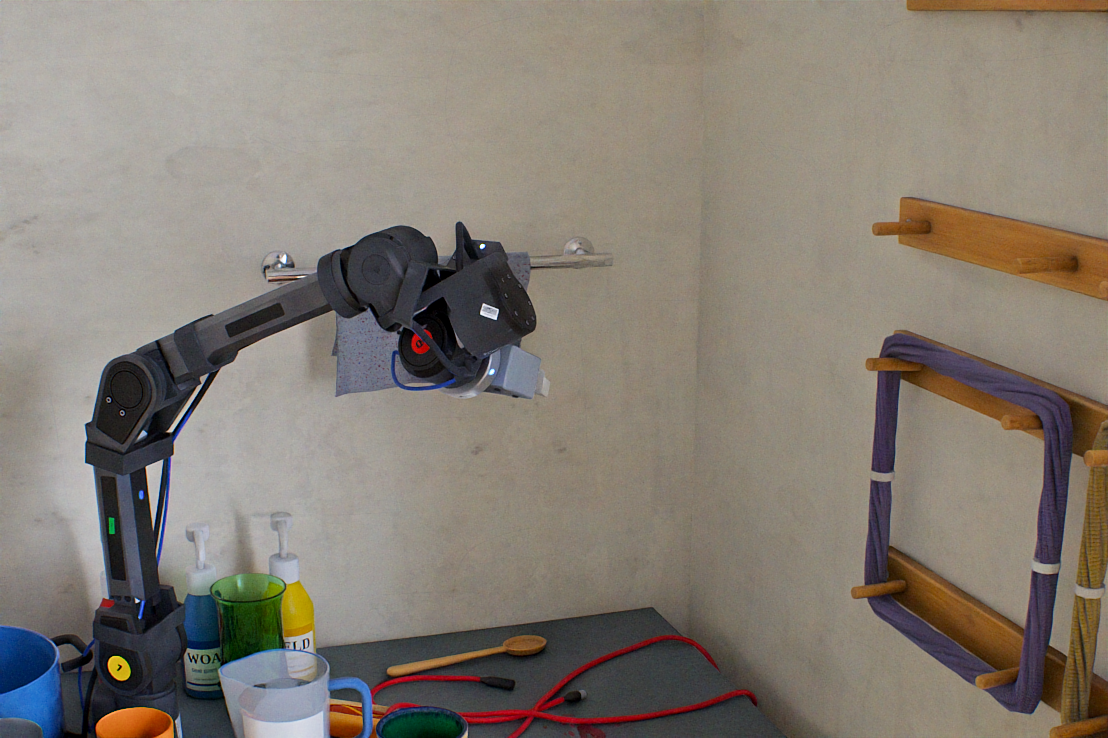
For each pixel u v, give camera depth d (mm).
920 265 1284
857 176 1380
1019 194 1132
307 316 1211
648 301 1747
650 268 1738
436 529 1719
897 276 1323
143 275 1538
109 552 1317
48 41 1448
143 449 1298
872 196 1356
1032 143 1109
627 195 1707
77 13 1452
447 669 1626
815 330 1486
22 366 1513
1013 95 1127
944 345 1243
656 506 1812
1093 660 1028
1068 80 1057
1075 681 1033
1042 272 1035
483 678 1584
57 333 1519
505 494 1740
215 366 1252
